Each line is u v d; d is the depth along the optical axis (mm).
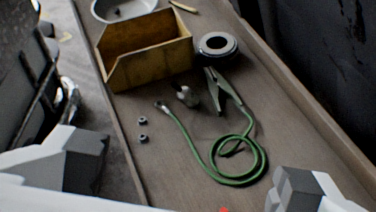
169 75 736
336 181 565
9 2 1324
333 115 742
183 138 641
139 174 603
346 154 570
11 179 82
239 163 600
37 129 1604
